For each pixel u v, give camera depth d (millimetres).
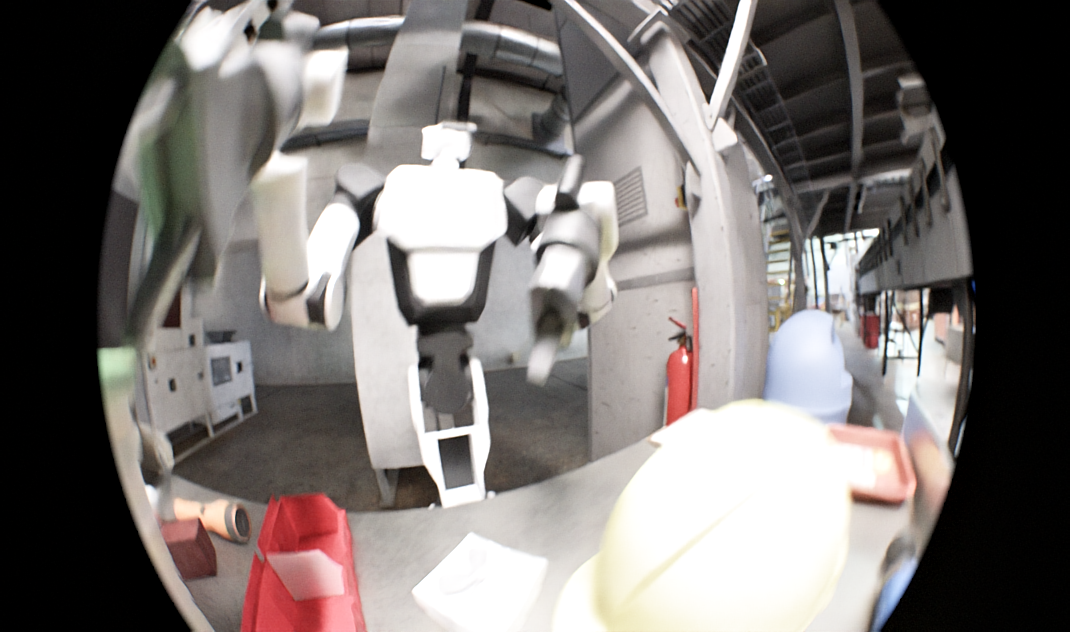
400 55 1265
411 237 419
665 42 664
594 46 1293
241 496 681
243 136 53
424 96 1380
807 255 11705
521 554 226
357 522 231
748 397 1152
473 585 150
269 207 144
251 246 3246
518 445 2265
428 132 451
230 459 927
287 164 161
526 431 2569
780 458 84
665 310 1098
